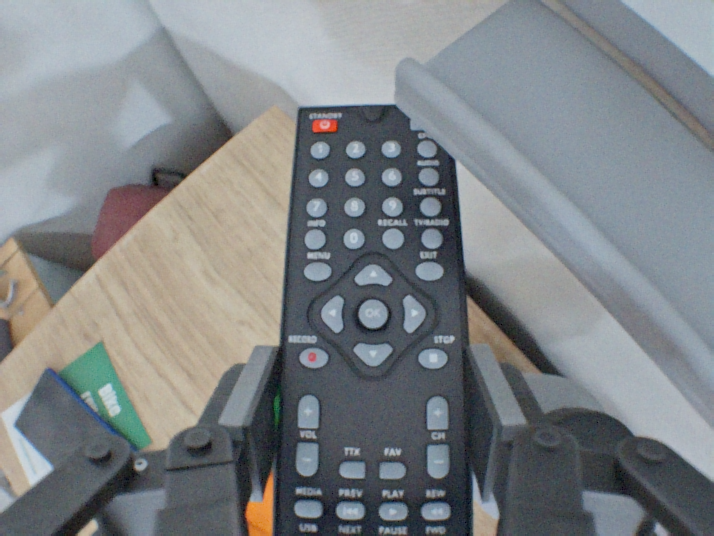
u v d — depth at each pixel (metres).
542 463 0.070
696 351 0.076
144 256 0.393
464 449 0.105
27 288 0.819
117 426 0.359
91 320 0.383
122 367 0.372
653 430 0.285
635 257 0.090
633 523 0.067
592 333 0.266
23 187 0.809
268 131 0.412
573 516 0.053
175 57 0.874
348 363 0.114
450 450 0.105
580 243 0.084
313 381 0.113
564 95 0.099
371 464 0.105
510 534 0.052
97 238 0.841
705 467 0.250
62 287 0.939
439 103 0.091
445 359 0.112
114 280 0.390
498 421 0.084
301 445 0.107
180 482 0.067
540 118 0.098
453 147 0.100
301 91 0.397
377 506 0.101
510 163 0.087
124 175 1.036
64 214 0.965
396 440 0.107
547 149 0.096
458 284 0.119
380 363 0.113
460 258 0.122
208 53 0.618
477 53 0.103
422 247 0.124
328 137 0.138
